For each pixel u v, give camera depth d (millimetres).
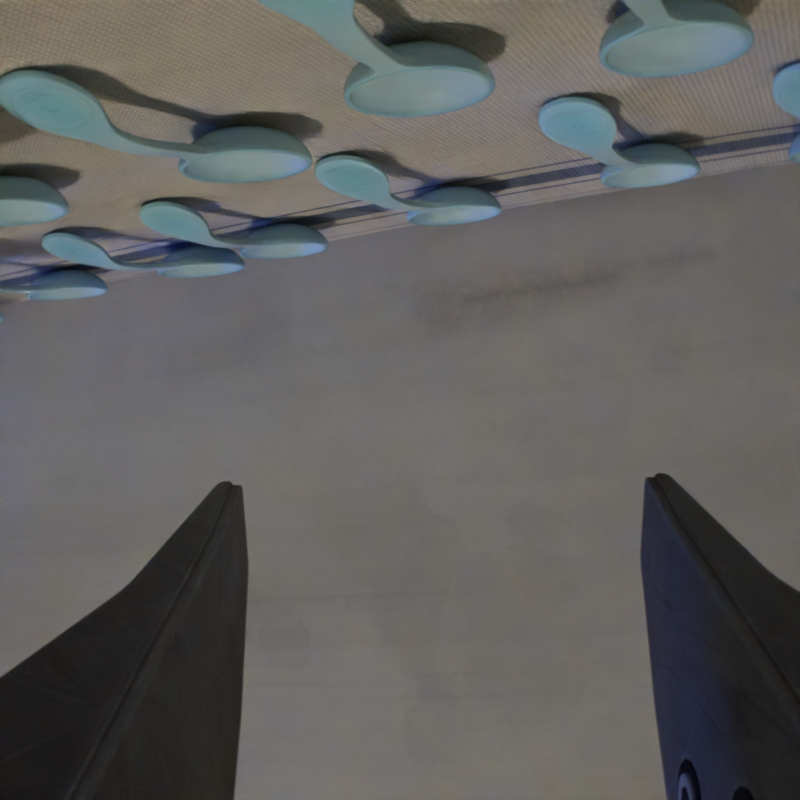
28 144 302
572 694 502
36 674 91
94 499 595
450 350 519
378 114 278
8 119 277
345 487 541
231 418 562
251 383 557
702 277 476
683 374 480
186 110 292
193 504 572
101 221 421
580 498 499
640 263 486
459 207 452
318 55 261
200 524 120
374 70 241
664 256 482
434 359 522
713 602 103
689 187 477
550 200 485
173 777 98
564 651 503
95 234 445
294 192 414
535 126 354
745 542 472
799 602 99
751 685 93
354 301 536
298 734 554
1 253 457
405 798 534
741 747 95
